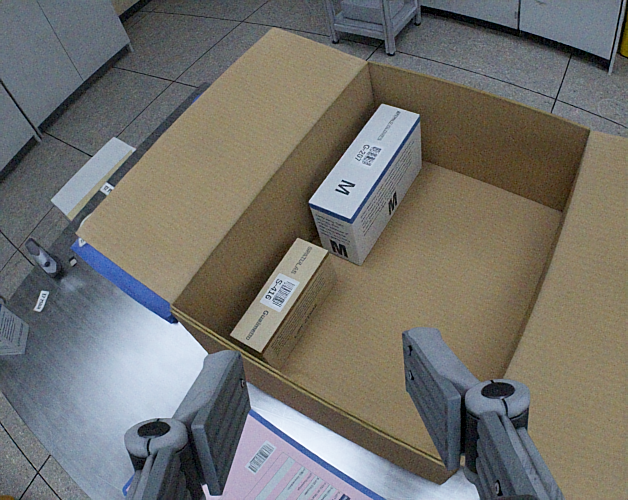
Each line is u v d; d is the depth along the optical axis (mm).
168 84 2692
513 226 706
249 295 661
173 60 2843
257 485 568
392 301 681
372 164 666
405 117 706
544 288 447
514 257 676
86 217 887
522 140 642
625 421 330
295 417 617
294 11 2892
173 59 2851
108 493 590
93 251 850
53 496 1442
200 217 577
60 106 2798
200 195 592
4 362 752
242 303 653
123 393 681
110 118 2636
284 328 617
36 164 2574
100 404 676
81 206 1331
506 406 101
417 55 2397
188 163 617
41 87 2550
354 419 419
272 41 726
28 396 704
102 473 610
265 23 2869
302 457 580
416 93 695
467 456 110
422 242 724
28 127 2549
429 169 799
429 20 2575
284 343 634
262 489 564
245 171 607
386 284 698
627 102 1959
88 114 2726
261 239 635
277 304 616
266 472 577
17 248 2207
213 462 117
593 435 337
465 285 670
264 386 567
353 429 463
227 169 610
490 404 103
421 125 747
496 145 682
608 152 513
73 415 672
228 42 2822
